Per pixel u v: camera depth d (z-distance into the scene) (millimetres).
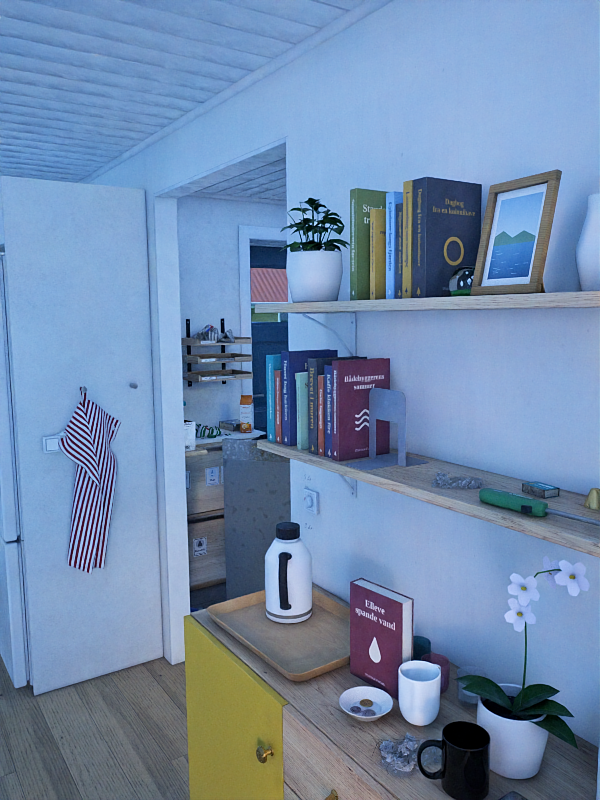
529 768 1146
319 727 1308
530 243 1105
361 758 1215
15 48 1845
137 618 3077
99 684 2936
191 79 2102
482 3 1330
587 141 1166
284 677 1489
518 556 1362
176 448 2999
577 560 1247
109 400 2907
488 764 1108
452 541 1516
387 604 1393
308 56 1833
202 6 1608
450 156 1432
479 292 1182
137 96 2259
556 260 1235
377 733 1286
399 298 1353
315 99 1821
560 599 1285
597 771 1173
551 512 1077
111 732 2596
